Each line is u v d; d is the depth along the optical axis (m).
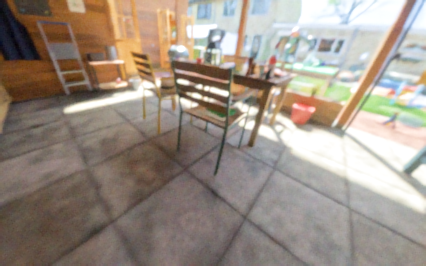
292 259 0.691
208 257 0.686
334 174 1.249
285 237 0.784
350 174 1.257
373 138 1.906
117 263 0.632
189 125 1.860
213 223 0.834
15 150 1.196
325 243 0.758
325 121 2.114
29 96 2.139
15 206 0.788
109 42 2.702
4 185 0.894
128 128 1.686
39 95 2.229
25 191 0.881
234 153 1.427
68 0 2.056
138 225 0.790
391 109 3.326
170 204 0.918
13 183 0.917
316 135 1.870
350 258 0.691
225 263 0.668
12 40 1.775
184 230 0.789
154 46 5.005
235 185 1.088
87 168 1.126
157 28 4.826
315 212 0.924
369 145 1.732
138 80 2.981
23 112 1.820
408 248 0.718
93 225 0.763
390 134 2.062
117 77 3.067
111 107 2.173
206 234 0.779
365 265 0.661
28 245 0.637
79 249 0.659
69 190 0.931
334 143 1.721
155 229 0.780
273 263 0.675
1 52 1.740
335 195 1.050
